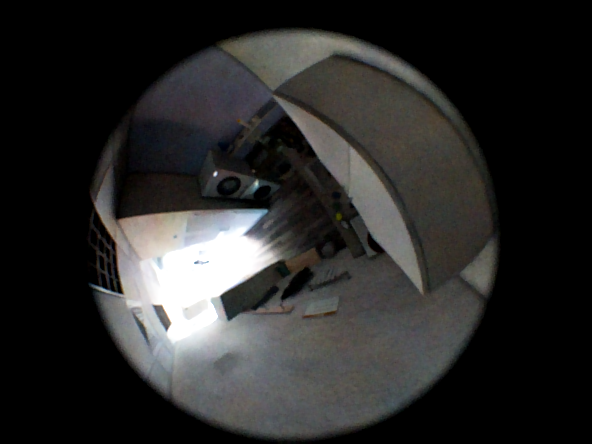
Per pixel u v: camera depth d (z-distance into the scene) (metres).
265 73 0.373
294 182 2.491
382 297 0.492
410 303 0.307
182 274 6.600
